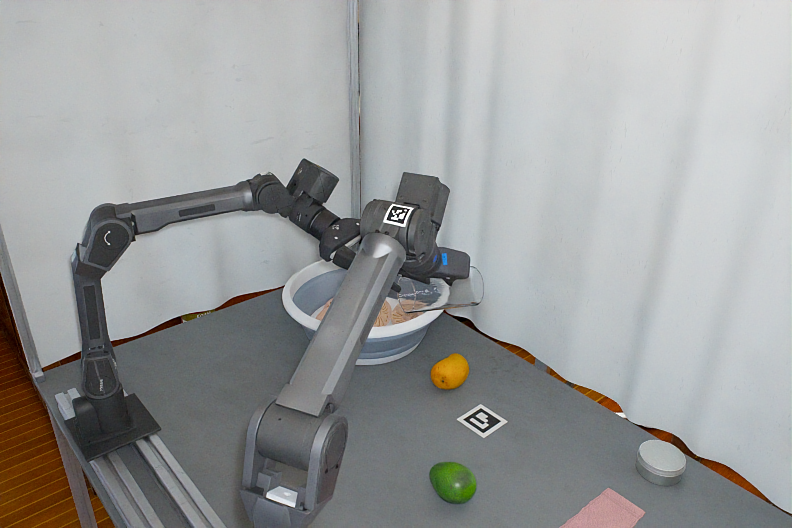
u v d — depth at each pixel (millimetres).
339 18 1684
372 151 1811
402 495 1181
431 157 1644
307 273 1684
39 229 1405
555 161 1362
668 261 1199
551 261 1443
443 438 1314
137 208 1107
